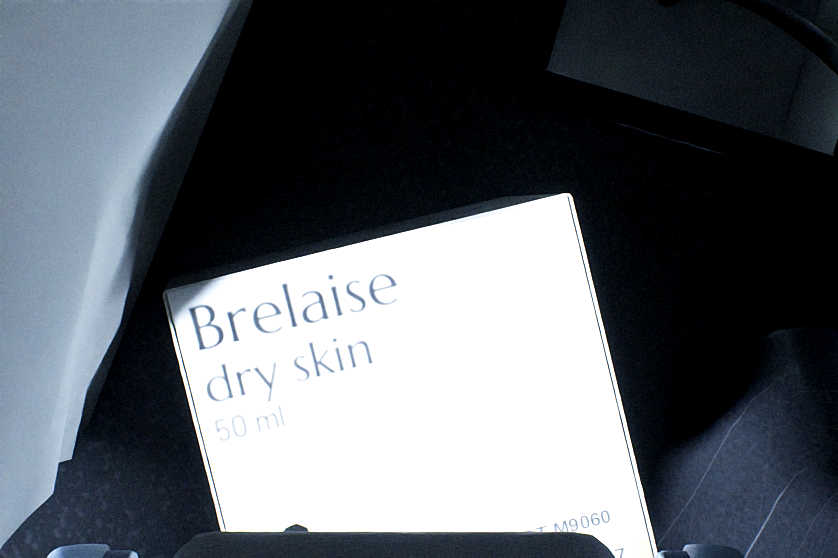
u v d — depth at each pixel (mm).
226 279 281
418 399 285
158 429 339
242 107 339
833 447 323
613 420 289
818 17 628
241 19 332
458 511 286
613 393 289
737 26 626
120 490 339
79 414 286
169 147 307
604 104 345
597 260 348
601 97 345
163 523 340
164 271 338
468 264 285
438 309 285
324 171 341
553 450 288
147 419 339
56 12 148
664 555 224
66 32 155
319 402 283
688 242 350
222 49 322
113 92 194
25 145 162
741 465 328
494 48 344
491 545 133
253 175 340
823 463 319
